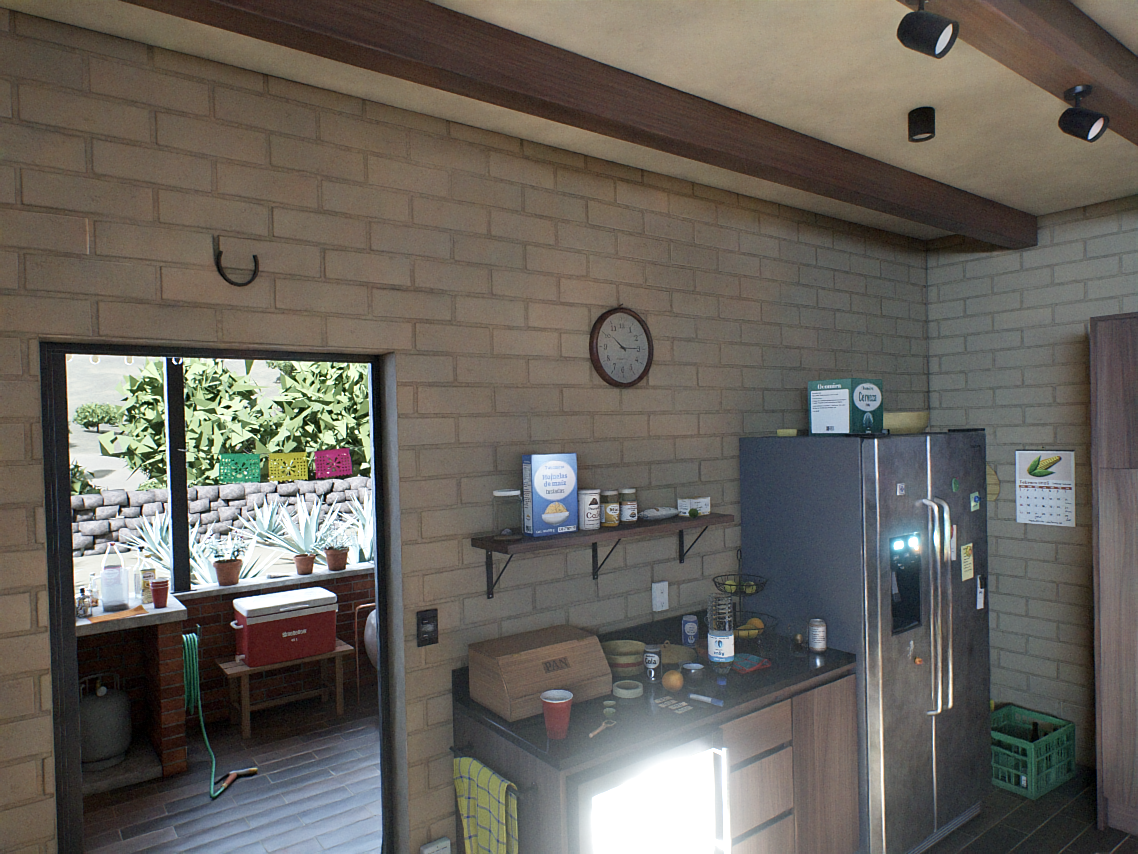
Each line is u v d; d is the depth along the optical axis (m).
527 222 2.745
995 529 4.199
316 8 1.674
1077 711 3.902
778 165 2.662
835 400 3.120
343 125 2.331
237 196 2.146
